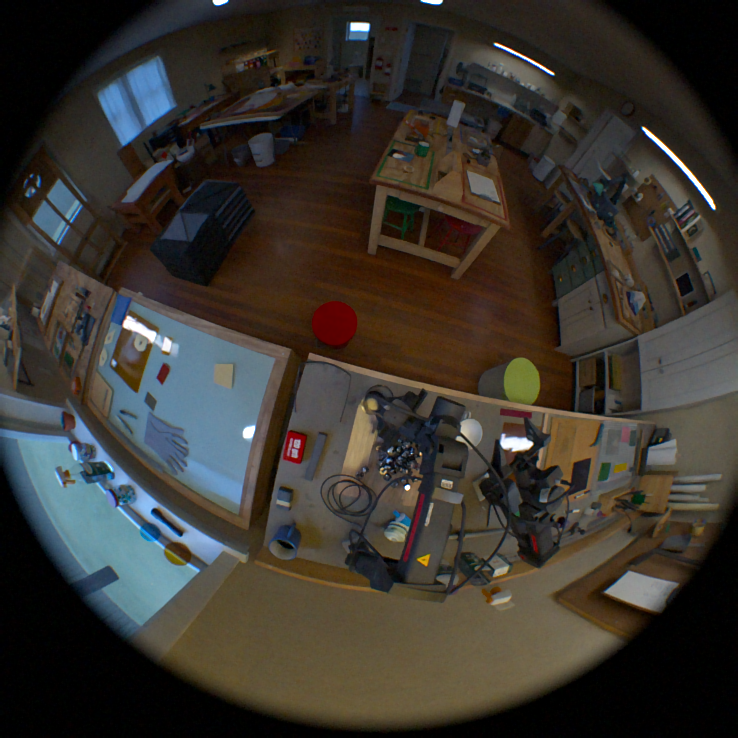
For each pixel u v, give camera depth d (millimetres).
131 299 671
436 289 1848
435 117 1627
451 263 1744
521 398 1266
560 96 1824
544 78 1651
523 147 3017
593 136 1529
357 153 2380
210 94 1786
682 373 529
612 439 681
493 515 568
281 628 166
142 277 1555
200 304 1568
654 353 826
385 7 1123
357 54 3421
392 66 2482
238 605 187
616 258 1282
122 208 1224
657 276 960
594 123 1340
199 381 643
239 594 226
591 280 1429
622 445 673
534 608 208
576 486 605
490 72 2064
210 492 525
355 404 651
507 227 1168
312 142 2411
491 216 1157
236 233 1731
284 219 1912
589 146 1717
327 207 2006
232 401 644
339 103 2826
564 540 513
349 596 350
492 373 1490
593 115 1293
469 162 1327
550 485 285
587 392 1504
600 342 1408
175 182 1767
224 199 1399
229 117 1411
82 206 788
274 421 683
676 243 672
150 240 1696
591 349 1574
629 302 1022
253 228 1849
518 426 679
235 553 363
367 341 1646
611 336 1261
